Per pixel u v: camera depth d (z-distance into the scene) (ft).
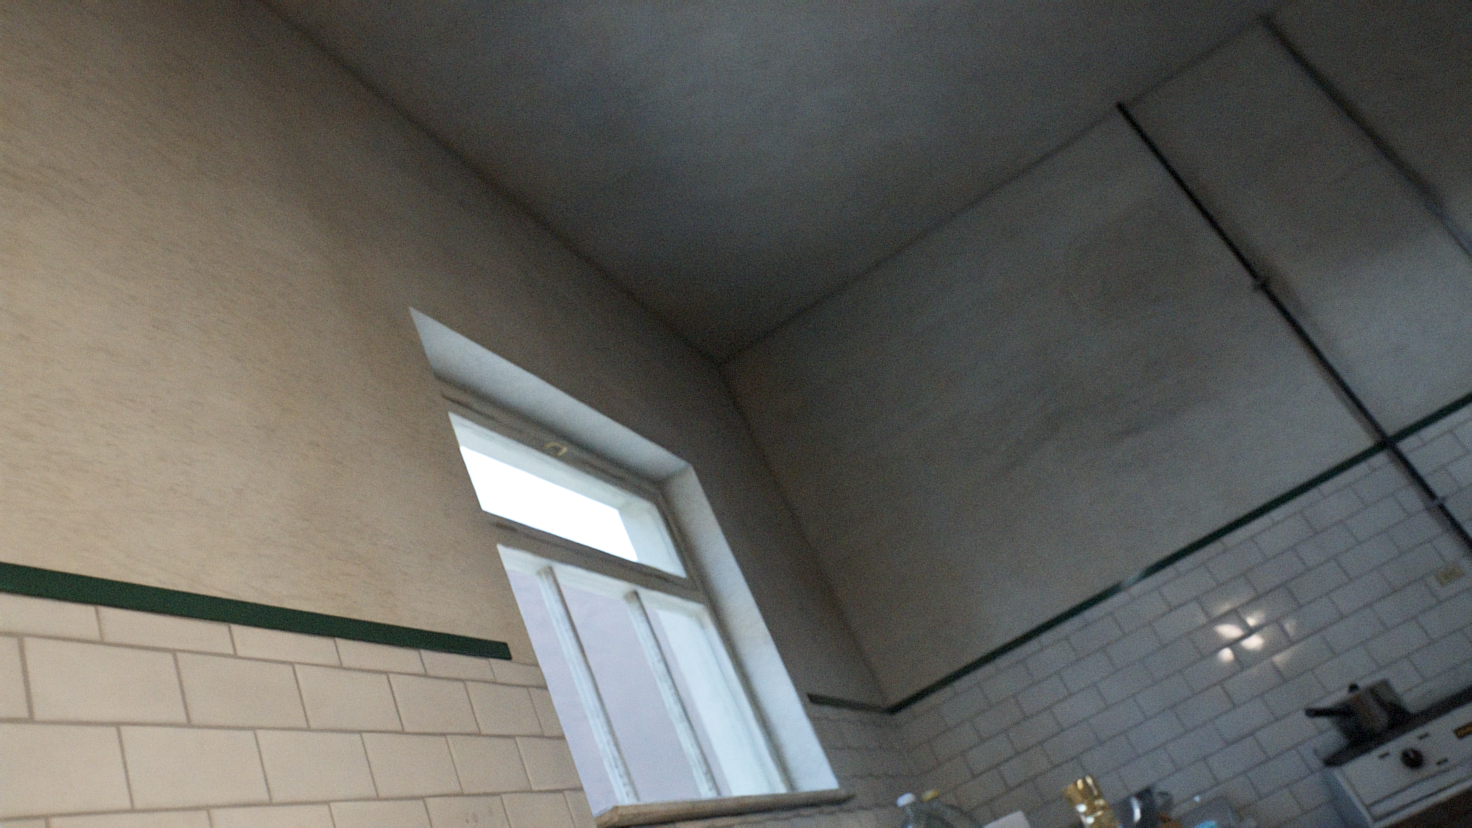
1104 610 11.151
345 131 7.129
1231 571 10.840
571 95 8.874
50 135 4.411
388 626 4.528
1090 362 11.915
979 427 12.149
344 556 4.569
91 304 4.067
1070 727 10.969
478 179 9.080
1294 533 10.739
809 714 9.007
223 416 4.382
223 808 3.340
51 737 2.970
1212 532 10.987
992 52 10.750
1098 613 11.163
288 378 4.938
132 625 3.407
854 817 8.594
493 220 8.822
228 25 6.456
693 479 9.920
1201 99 12.305
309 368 5.138
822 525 12.485
